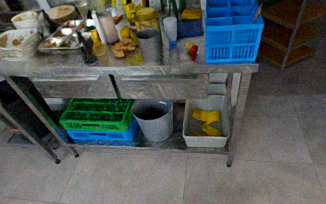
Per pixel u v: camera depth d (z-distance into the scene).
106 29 1.018
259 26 0.736
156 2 1.250
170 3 1.163
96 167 1.649
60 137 1.514
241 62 0.848
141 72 0.935
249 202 1.345
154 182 1.510
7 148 1.887
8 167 1.745
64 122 1.466
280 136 1.648
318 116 1.734
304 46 2.301
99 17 0.981
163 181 1.507
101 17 0.976
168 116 1.341
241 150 1.604
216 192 1.412
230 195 1.388
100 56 1.007
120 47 0.990
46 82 1.021
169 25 0.923
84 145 1.557
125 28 1.061
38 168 1.705
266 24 2.857
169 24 0.919
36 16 1.155
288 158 1.517
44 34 1.254
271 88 2.017
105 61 0.972
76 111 1.522
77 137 1.579
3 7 1.486
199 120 1.578
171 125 1.459
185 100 1.538
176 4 1.237
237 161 1.546
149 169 1.584
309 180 1.395
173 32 0.951
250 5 0.877
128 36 1.080
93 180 1.576
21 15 1.184
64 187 1.564
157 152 1.678
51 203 1.492
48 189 1.568
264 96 1.957
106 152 1.736
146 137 1.506
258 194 1.372
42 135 1.716
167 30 0.946
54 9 1.376
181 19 1.178
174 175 1.529
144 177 1.545
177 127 1.561
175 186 1.472
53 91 1.113
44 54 1.085
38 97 1.595
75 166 1.677
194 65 0.872
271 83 2.063
